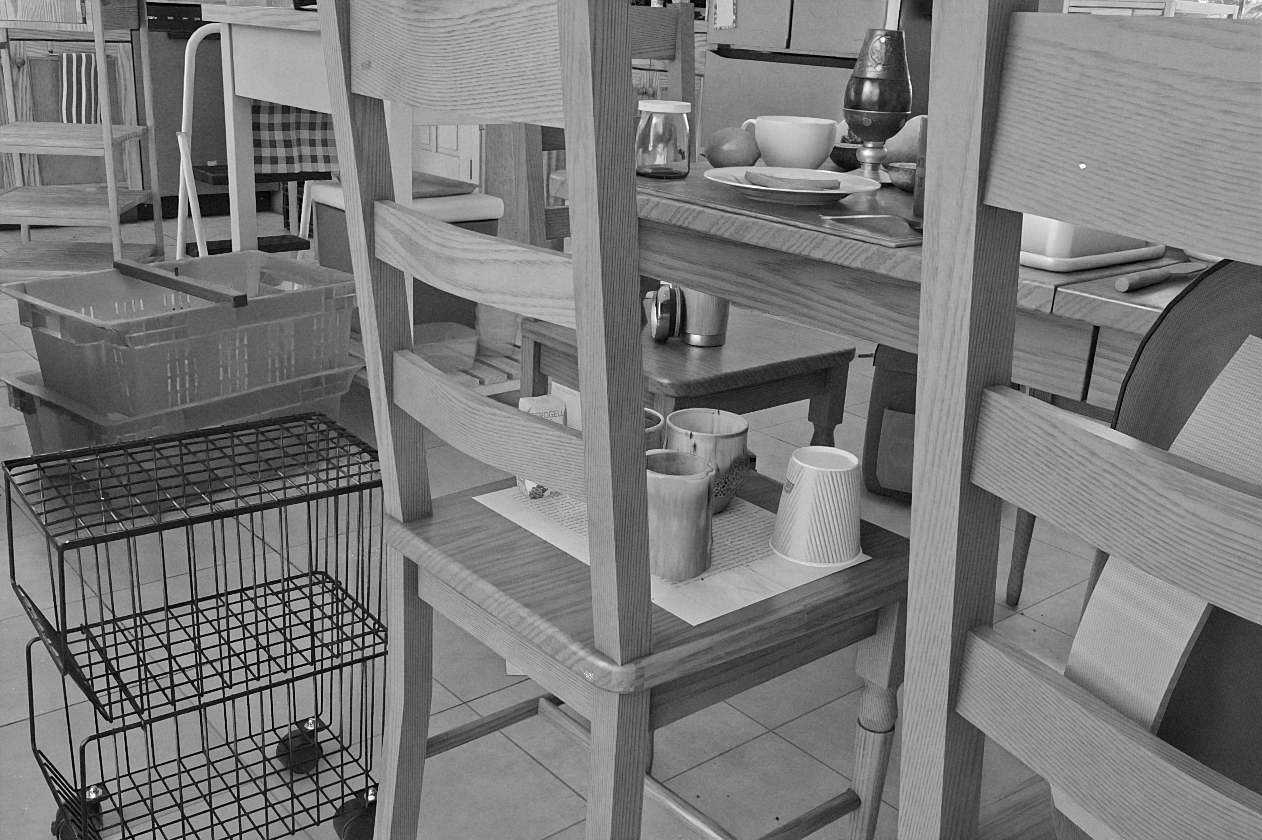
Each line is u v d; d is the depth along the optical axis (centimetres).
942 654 66.3
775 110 414.8
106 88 368.8
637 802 101.3
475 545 114.7
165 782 142.2
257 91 292.0
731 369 176.7
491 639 112.7
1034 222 101.8
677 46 207.8
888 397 247.0
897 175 140.9
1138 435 64.8
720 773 158.6
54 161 474.4
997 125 55.4
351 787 152.0
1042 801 81.0
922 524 65.0
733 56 431.5
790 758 162.6
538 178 192.6
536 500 125.9
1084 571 223.7
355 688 173.8
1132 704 60.3
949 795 69.9
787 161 152.5
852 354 192.9
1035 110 53.2
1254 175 44.2
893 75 143.0
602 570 93.2
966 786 70.6
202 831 142.7
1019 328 106.5
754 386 184.1
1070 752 60.1
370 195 106.9
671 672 97.6
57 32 461.6
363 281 110.4
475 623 114.5
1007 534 238.4
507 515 121.9
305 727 154.1
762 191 125.1
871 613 118.3
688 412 127.2
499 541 115.8
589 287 84.0
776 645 109.6
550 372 197.3
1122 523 53.6
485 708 170.5
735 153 147.5
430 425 107.3
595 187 80.3
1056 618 205.3
